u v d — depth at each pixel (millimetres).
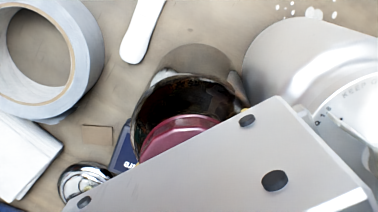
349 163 156
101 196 124
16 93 283
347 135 151
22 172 329
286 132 92
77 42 252
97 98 318
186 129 153
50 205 371
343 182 62
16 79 299
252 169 84
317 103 151
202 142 119
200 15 283
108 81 310
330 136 153
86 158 344
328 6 275
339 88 146
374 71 143
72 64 259
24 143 316
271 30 261
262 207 68
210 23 285
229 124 121
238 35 288
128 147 307
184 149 122
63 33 250
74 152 342
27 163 324
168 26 288
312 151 77
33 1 242
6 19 285
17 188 337
